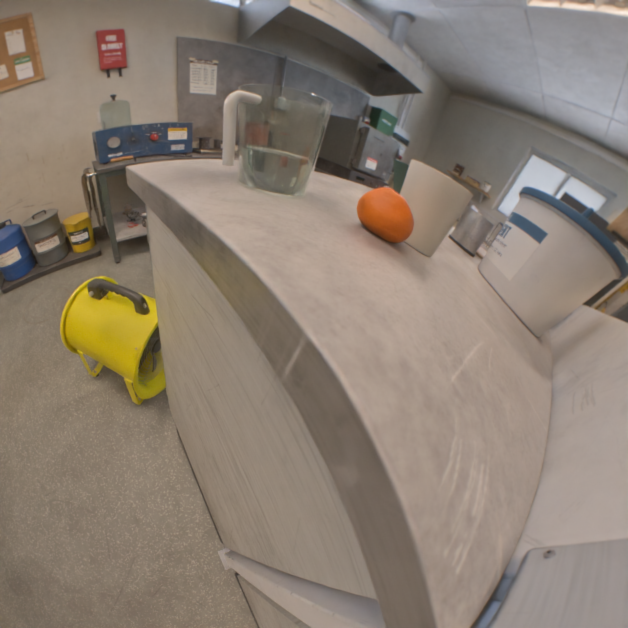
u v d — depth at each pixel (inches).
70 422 41.25
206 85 31.82
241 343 7.98
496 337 4.41
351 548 4.78
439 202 4.17
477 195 37.78
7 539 31.22
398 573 2.41
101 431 40.62
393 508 2.58
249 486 11.92
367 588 4.13
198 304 10.62
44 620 25.36
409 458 2.66
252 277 4.51
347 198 9.01
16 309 55.93
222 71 27.66
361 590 4.37
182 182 7.66
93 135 35.09
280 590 10.69
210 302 9.23
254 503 11.90
